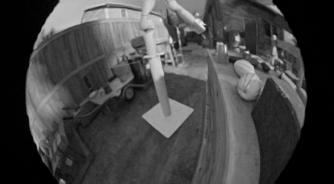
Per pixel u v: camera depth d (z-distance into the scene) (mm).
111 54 1934
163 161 680
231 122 139
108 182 431
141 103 1486
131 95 1595
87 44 1205
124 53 2365
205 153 358
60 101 782
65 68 840
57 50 525
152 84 1992
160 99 977
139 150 803
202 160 363
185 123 1019
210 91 647
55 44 415
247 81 139
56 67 616
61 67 739
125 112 1360
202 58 3139
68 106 970
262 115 89
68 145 380
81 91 1286
